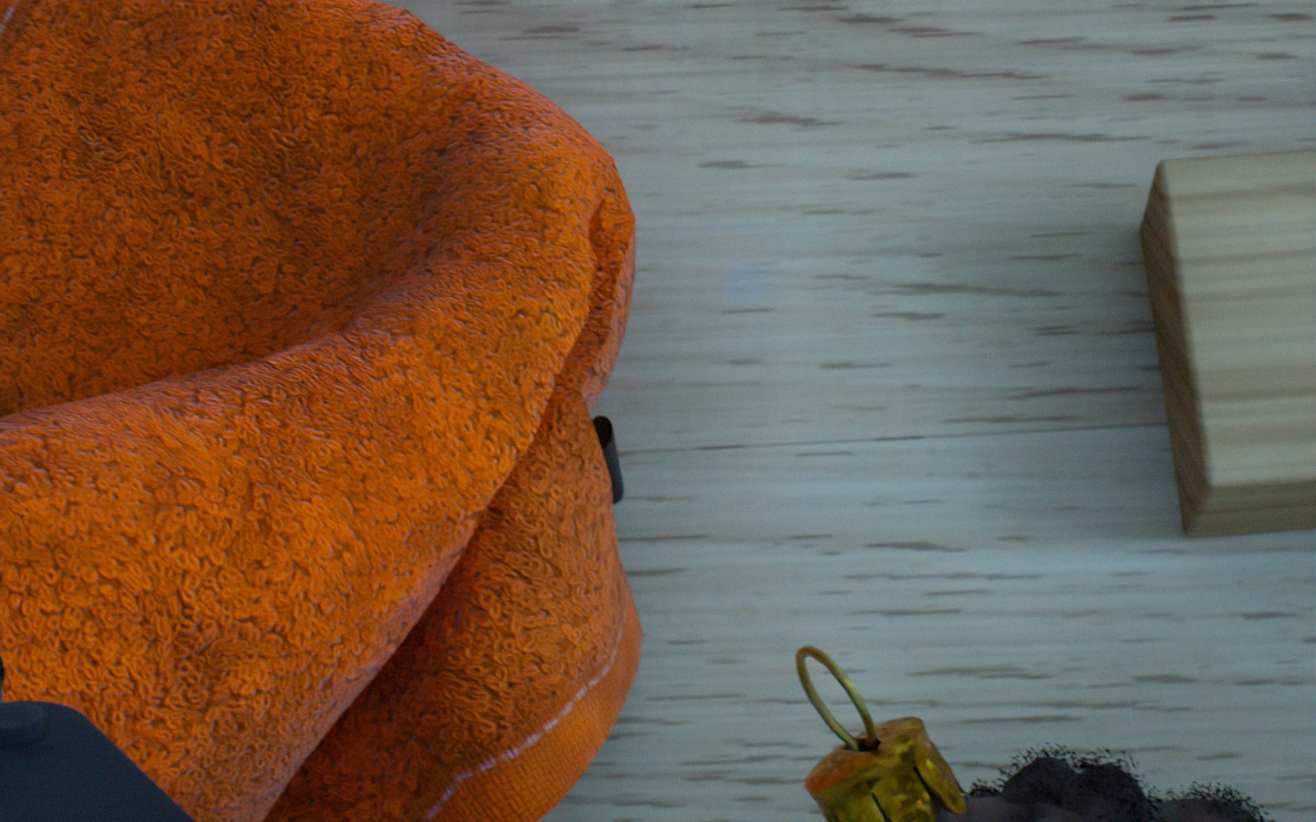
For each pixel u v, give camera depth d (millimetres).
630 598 299
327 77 321
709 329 327
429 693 282
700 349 325
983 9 345
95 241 325
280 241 319
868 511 313
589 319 298
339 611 264
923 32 345
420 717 282
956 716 300
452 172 307
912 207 332
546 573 284
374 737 285
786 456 318
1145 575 306
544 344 287
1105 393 318
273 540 260
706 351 325
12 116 333
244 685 260
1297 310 299
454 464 275
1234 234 305
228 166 323
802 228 332
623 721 303
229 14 328
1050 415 317
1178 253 304
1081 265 326
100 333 321
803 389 322
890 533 312
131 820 168
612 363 300
